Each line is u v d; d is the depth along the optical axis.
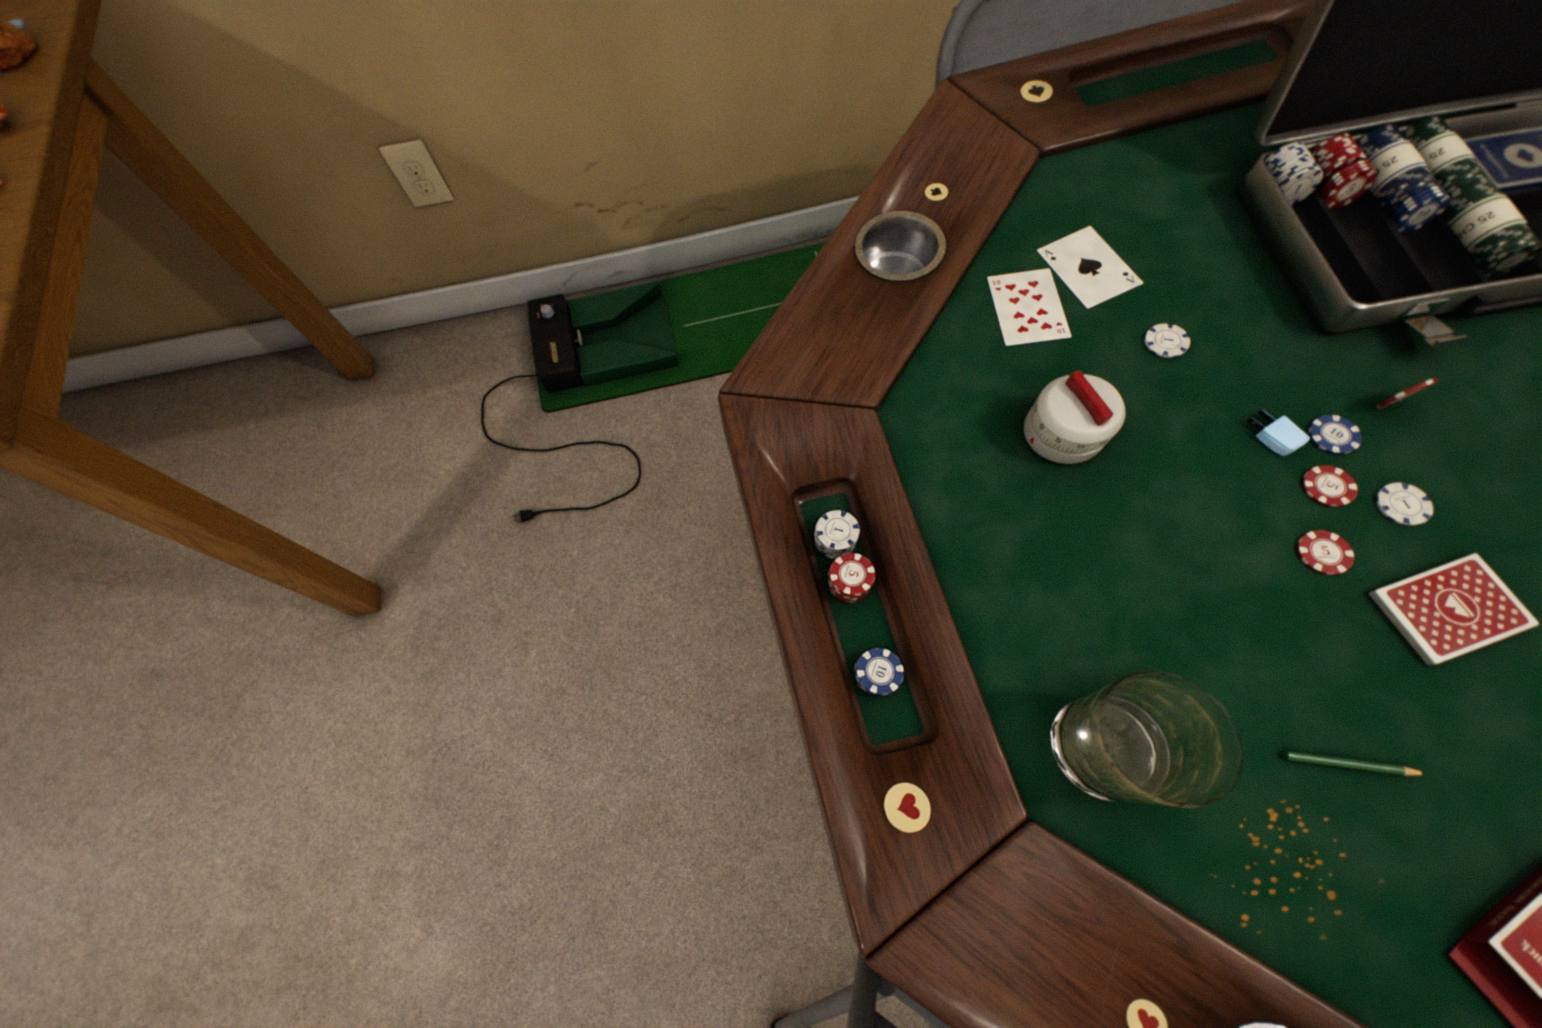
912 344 0.643
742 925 1.143
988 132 0.738
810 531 0.592
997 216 0.695
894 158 0.734
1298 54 0.603
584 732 1.281
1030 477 0.592
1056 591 0.552
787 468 0.601
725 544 1.410
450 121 1.287
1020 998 0.443
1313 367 0.614
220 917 1.208
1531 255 0.603
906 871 0.473
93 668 1.398
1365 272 0.621
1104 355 0.634
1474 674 0.509
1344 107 0.651
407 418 1.584
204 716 1.345
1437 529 0.552
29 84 0.893
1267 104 0.640
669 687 1.302
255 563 1.118
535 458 1.522
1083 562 0.559
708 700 1.287
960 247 0.682
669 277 1.698
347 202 1.387
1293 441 0.576
